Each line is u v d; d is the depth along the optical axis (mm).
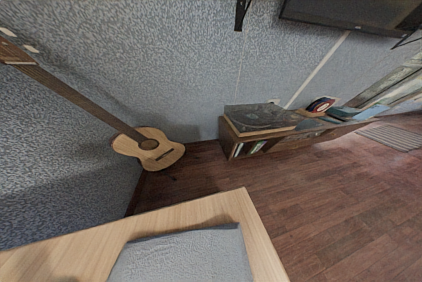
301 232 559
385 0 369
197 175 827
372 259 486
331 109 847
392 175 880
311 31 446
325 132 812
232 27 377
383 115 1907
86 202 416
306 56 542
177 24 340
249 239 109
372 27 441
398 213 646
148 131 547
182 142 1047
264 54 485
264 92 701
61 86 292
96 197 453
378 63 709
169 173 835
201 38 384
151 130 559
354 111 785
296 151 1097
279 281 88
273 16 377
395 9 401
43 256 96
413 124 1739
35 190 307
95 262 94
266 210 640
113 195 529
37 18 273
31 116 336
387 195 738
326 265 468
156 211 127
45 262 93
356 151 1125
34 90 357
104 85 445
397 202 700
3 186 263
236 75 545
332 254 496
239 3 330
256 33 408
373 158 1043
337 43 510
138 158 576
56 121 391
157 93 532
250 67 525
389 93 1240
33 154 321
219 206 133
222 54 445
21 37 294
